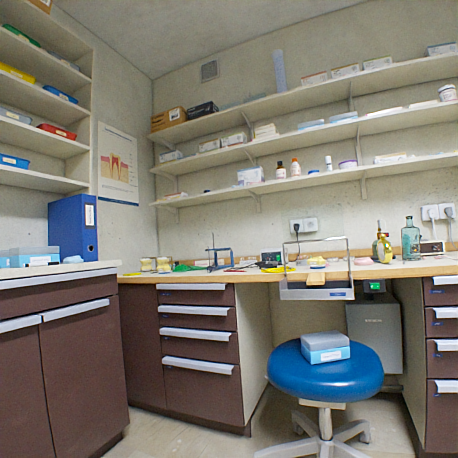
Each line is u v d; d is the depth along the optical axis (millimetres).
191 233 1875
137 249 1782
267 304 1536
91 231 1121
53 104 1110
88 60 1289
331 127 1284
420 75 1212
